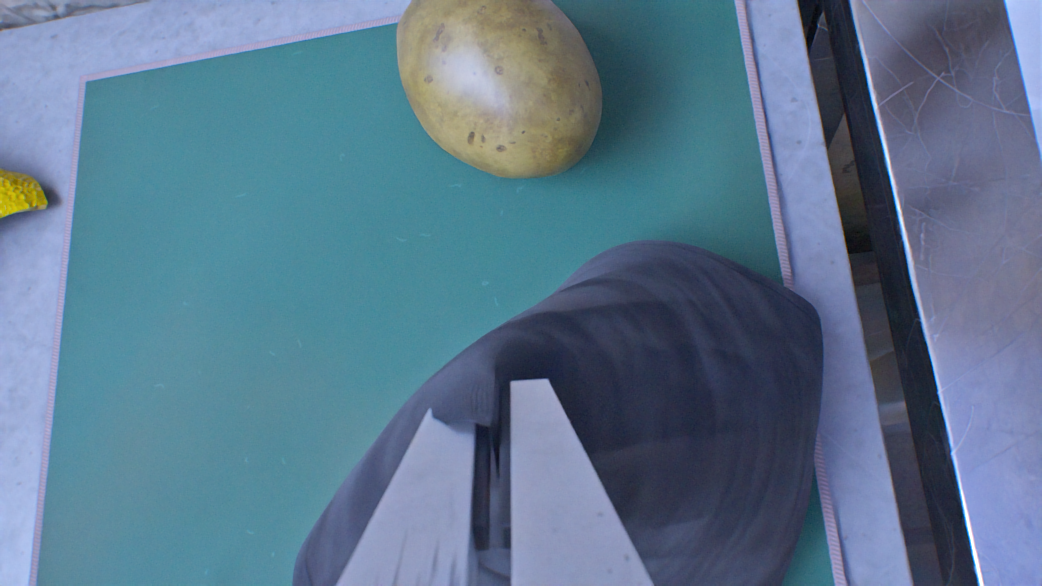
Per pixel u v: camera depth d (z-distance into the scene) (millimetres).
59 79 399
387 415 312
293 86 364
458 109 277
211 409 328
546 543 101
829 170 306
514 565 98
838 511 273
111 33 400
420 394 138
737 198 306
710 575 221
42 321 362
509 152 279
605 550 99
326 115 356
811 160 308
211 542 313
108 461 332
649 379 177
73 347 350
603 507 106
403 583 97
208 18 389
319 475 311
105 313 352
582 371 156
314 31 370
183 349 339
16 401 353
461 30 269
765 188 305
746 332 236
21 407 352
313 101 359
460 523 105
